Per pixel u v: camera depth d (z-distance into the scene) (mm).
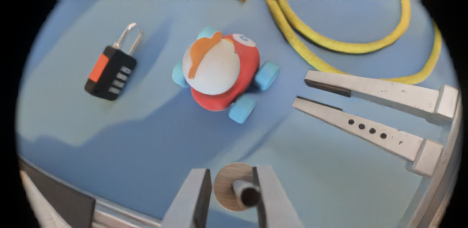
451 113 83
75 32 235
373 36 212
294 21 208
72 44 235
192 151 221
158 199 221
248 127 218
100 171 227
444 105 86
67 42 236
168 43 226
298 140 214
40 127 235
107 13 233
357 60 212
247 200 59
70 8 238
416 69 207
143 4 230
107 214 195
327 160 211
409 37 209
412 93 98
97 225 195
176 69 194
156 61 226
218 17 223
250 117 218
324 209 210
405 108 105
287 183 213
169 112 223
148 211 222
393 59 210
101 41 232
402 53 209
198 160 220
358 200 208
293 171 213
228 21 222
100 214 194
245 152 217
